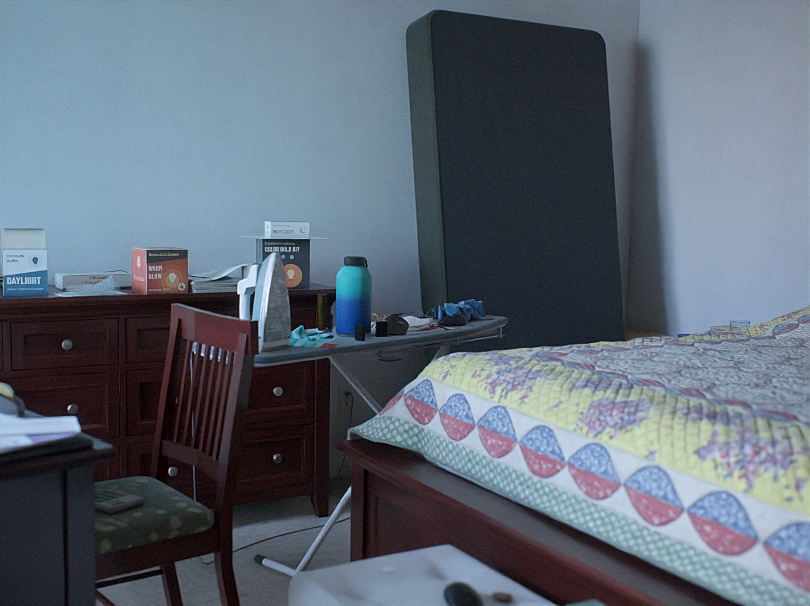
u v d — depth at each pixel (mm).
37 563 1784
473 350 4109
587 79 4506
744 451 1745
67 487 1800
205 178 3889
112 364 3318
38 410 3219
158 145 3782
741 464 1727
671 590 1746
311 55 4062
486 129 4206
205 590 3051
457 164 4121
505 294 4207
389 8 4220
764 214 4309
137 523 2284
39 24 3524
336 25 4104
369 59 4197
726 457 1762
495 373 2440
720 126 4503
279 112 4017
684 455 1833
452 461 2471
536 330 4279
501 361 2547
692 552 1786
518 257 4253
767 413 1968
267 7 3946
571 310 4383
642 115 4932
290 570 3168
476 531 2257
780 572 1625
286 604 2958
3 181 3517
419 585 1949
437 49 4104
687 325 4721
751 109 4349
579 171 4451
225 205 3941
